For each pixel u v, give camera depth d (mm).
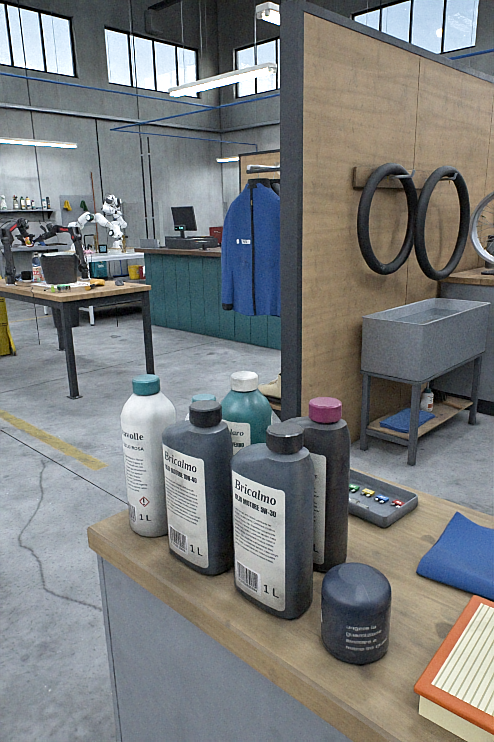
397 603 693
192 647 741
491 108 3870
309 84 2474
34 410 3977
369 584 591
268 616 675
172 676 797
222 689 712
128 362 5227
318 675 588
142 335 6379
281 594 655
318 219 2690
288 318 2739
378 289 3207
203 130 13580
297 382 2797
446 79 3346
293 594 654
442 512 898
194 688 761
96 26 11200
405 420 3157
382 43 2814
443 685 531
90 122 11467
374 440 3333
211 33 13271
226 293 3199
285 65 2440
